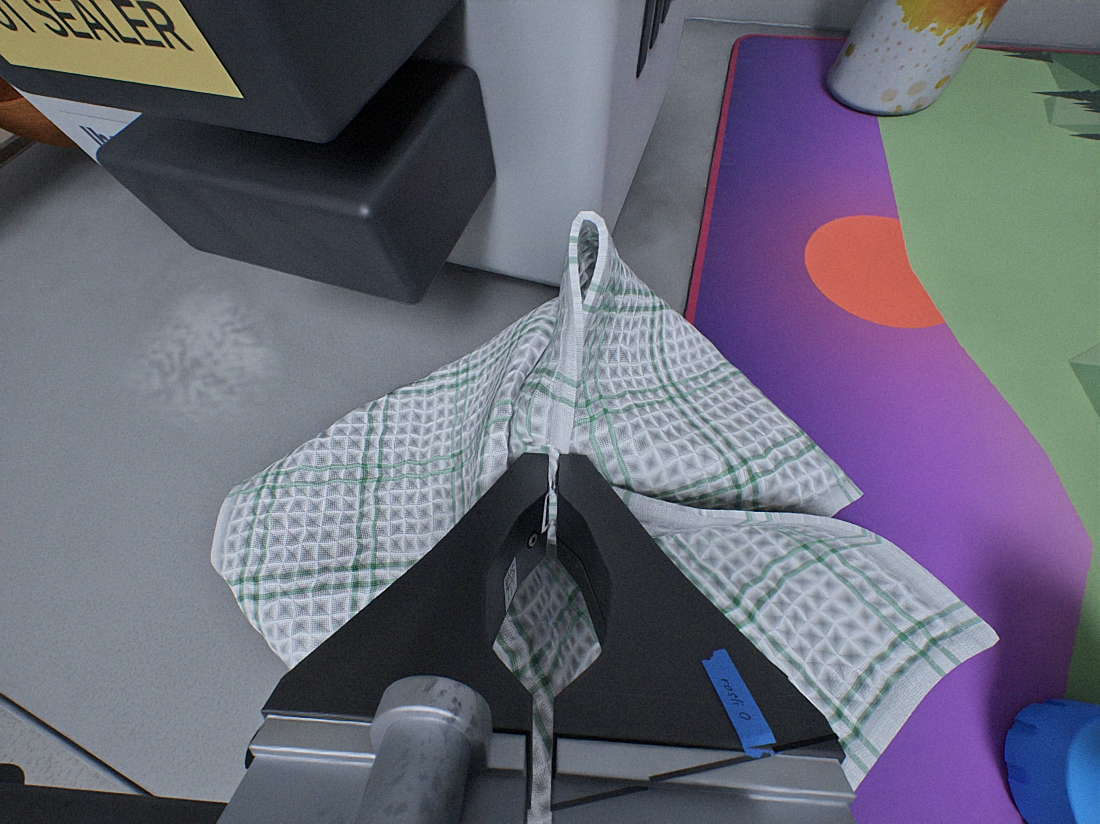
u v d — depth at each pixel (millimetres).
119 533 180
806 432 173
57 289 254
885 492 160
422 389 190
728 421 152
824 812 51
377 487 171
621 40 116
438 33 117
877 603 137
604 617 89
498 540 92
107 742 145
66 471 196
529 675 115
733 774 53
